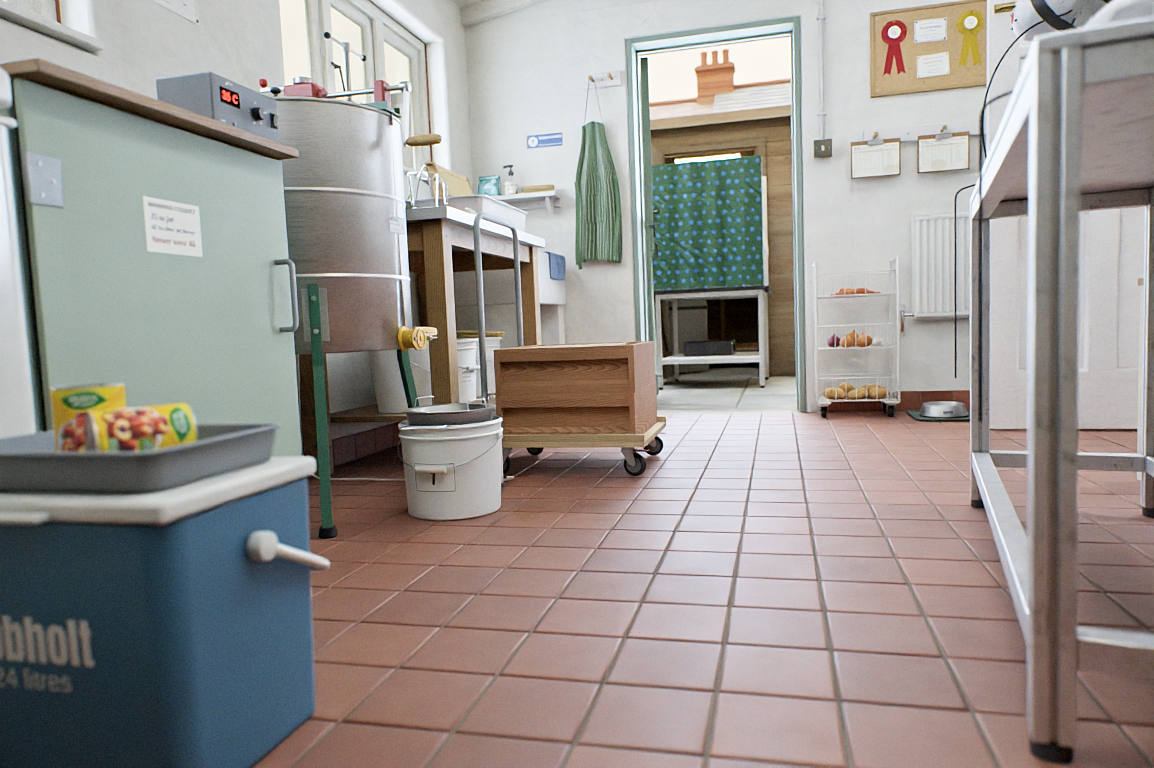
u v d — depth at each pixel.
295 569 0.972
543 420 2.573
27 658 0.824
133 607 0.784
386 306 2.073
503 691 1.060
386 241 2.073
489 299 3.706
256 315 1.592
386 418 2.733
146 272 1.318
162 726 0.792
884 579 1.447
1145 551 1.553
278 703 0.939
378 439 3.267
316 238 1.948
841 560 1.568
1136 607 1.270
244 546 0.879
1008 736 0.901
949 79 3.735
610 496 2.237
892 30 3.766
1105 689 1.003
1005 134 1.106
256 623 0.899
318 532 1.962
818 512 1.960
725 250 5.511
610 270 4.223
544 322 4.183
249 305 1.571
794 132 4.029
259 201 1.609
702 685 1.054
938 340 3.857
